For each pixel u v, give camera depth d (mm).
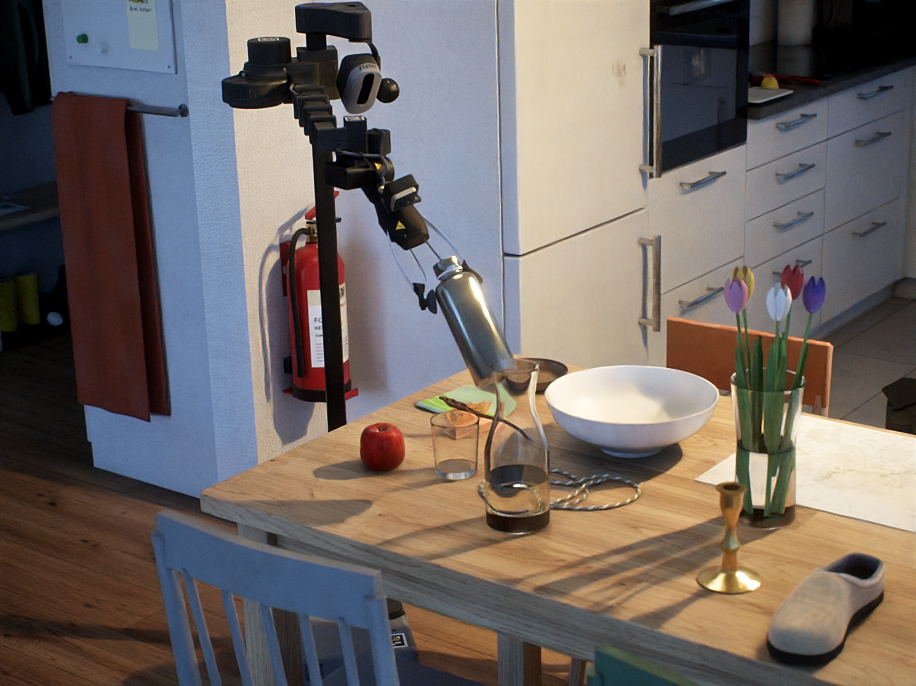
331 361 3531
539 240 4118
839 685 2101
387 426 2818
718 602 2321
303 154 4309
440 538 2546
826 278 5571
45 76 6165
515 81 3937
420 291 2722
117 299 4496
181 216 4364
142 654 3784
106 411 4760
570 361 4321
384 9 4109
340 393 3555
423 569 2480
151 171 4388
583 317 4337
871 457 2793
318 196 3422
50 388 5519
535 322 4162
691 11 4584
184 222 4363
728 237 4973
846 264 5681
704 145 4763
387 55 4141
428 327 4293
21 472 4834
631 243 4468
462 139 4071
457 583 2446
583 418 2740
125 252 4420
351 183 2784
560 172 4143
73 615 3975
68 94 4424
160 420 4629
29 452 4981
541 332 4191
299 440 4478
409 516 2627
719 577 2367
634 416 2942
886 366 5488
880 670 2132
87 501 4620
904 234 6043
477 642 3792
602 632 2307
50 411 5311
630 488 2706
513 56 3921
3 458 4941
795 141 5224
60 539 4387
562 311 4253
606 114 4267
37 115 6312
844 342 5735
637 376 2978
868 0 6083
